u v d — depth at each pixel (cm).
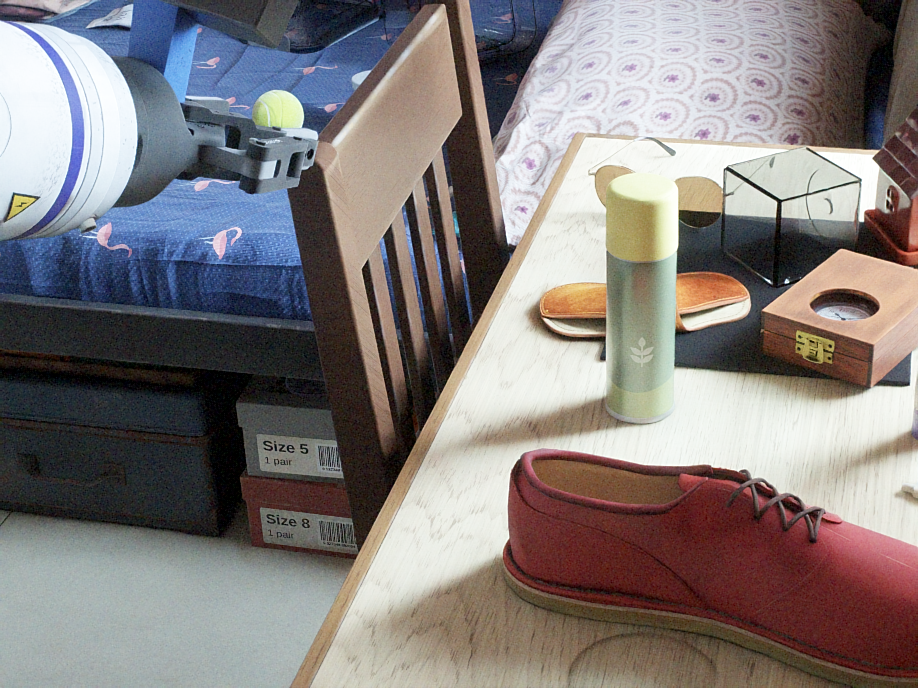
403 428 135.3
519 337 134.2
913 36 183.4
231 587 220.9
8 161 74.5
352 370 122.5
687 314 134.9
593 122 194.6
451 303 149.5
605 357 130.4
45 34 79.6
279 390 219.3
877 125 223.6
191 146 87.7
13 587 222.8
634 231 115.6
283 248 200.4
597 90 197.0
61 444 228.6
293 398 217.4
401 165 133.9
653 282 117.5
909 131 142.0
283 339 203.2
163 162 86.2
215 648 210.5
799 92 195.1
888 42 237.0
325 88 242.4
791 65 198.6
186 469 225.6
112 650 211.0
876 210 145.8
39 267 209.6
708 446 119.9
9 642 213.2
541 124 197.0
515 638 103.0
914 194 137.8
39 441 229.2
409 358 138.8
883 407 123.3
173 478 226.8
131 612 217.3
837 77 203.6
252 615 215.8
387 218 130.6
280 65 251.0
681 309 132.9
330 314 120.7
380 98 129.4
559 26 217.7
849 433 120.6
